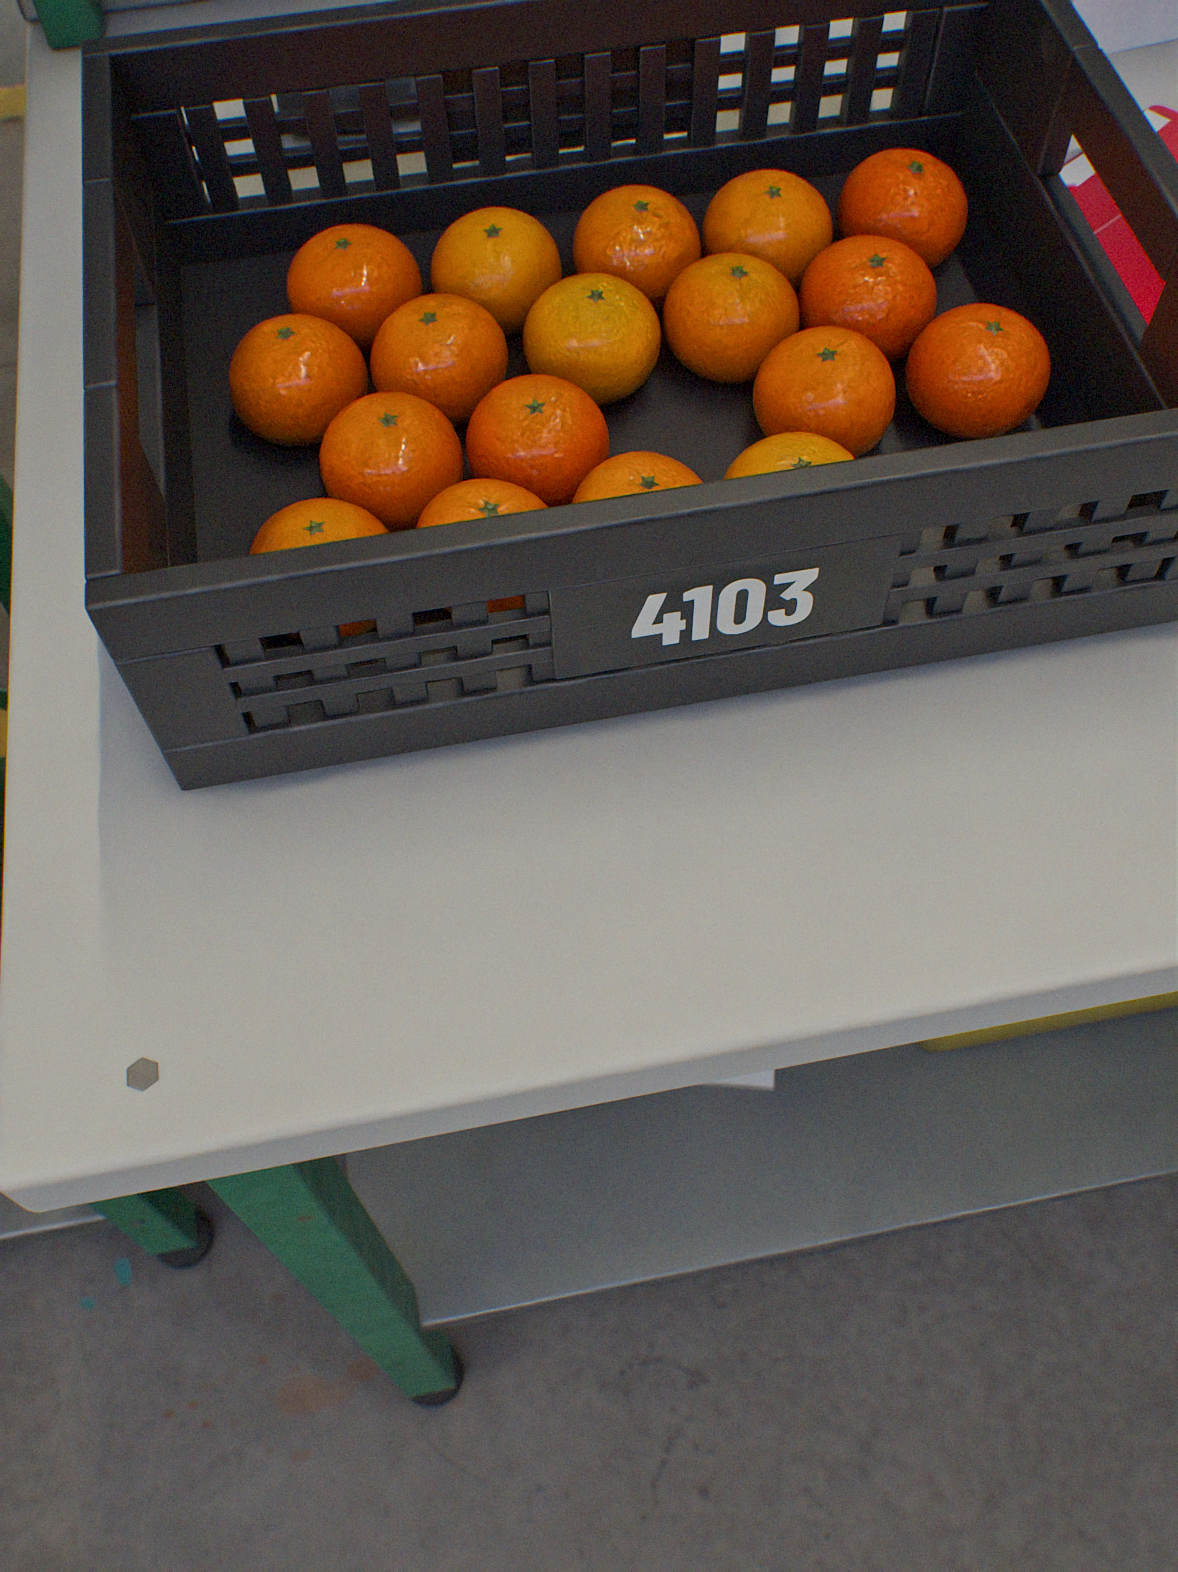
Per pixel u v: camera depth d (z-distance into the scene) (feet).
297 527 1.681
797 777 1.711
